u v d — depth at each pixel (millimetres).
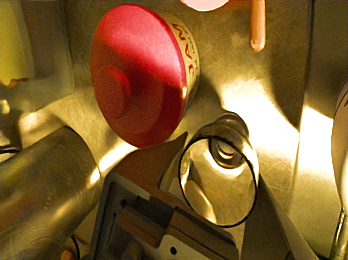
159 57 136
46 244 216
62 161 254
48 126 325
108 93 134
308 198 232
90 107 267
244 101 181
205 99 195
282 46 156
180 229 74
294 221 248
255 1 137
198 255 67
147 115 153
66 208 243
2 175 204
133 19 138
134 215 78
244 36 166
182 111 150
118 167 85
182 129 217
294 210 244
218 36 174
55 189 234
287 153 178
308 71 198
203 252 68
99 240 92
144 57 139
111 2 209
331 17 174
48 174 234
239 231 223
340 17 172
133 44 140
